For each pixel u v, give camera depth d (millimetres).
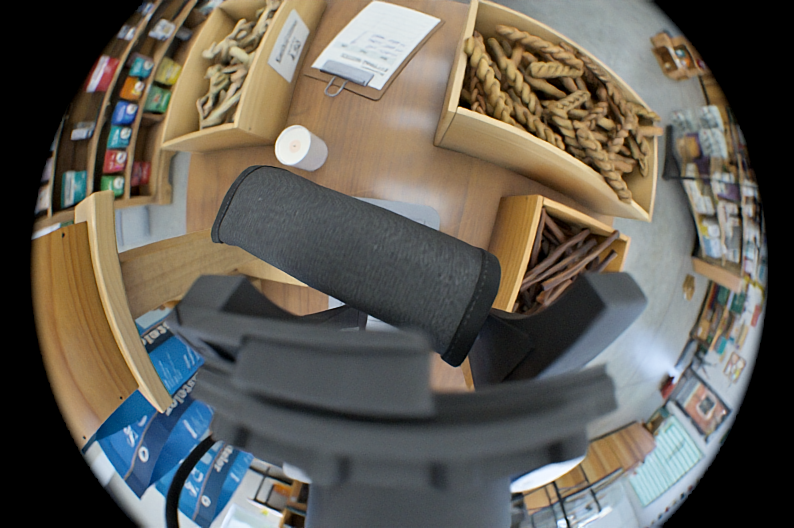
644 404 1608
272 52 175
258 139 260
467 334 80
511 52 173
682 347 1263
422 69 261
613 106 160
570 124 156
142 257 95
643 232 929
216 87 192
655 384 1459
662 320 1128
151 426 113
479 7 127
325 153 302
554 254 248
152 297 107
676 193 769
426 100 279
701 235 622
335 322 91
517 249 245
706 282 928
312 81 270
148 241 1144
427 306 83
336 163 315
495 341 82
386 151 307
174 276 135
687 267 936
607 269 251
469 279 81
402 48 245
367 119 292
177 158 936
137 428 90
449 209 328
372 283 85
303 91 276
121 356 53
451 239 93
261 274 357
